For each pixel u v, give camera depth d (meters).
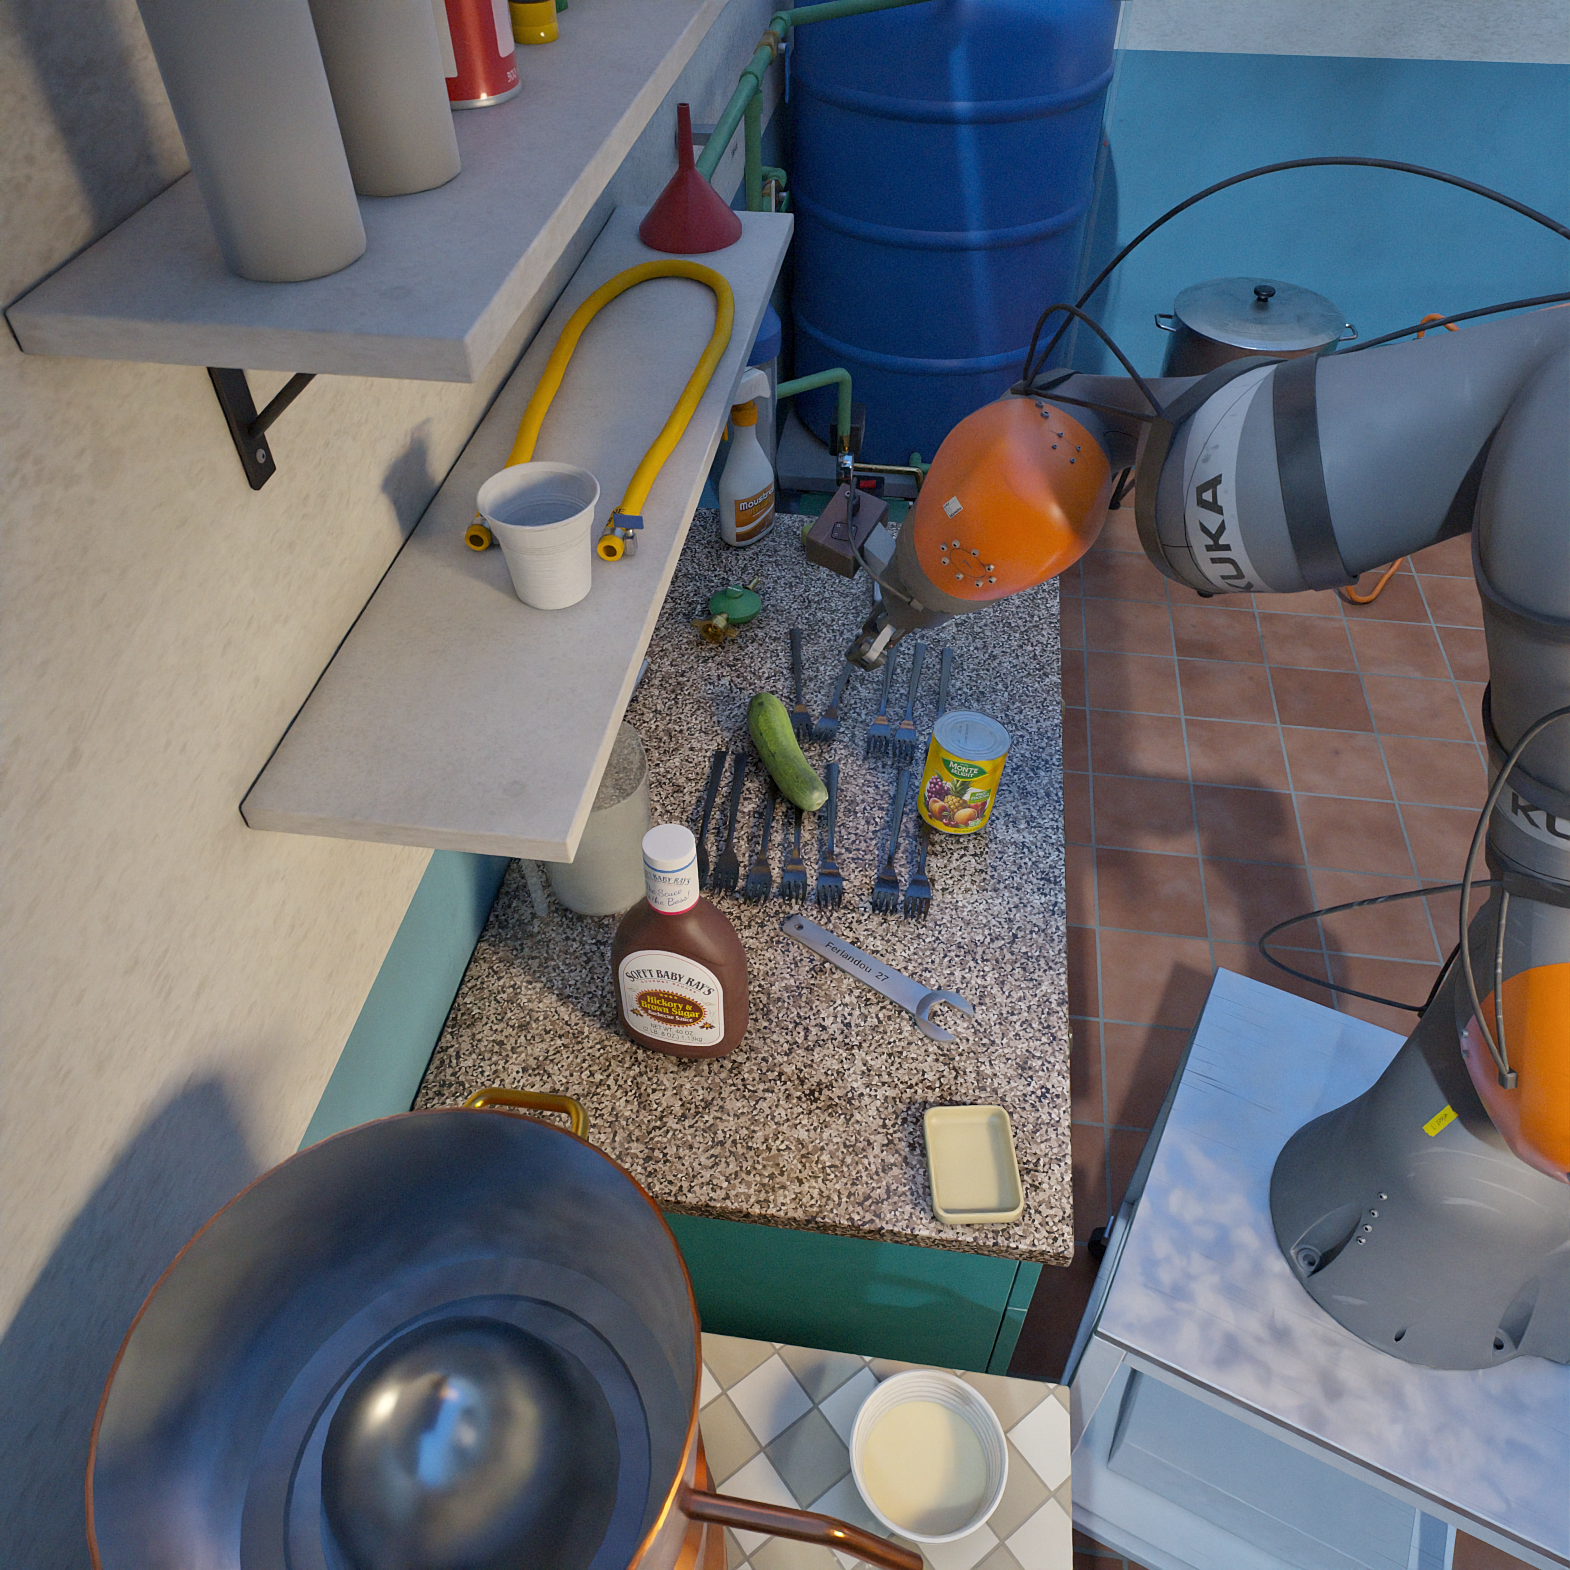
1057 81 2.129
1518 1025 0.762
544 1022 1.085
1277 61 2.594
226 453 0.676
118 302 0.510
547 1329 0.696
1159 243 2.889
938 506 0.857
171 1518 0.558
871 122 2.178
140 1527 0.528
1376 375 0.671
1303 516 0.678
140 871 0.637
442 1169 0.654
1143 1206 1.120
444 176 0.598
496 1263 0.716
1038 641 1.454
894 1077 1.044
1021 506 0.812
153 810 0.642
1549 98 2.572
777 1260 1.055
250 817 0.725
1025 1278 1.014
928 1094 1.032
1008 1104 1.025
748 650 1.446
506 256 0.540
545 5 0.756
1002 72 2.082
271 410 0.672
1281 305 2.632
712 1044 1.032
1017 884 1.192
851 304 2.433
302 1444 0.652
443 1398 0.565
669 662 1.432
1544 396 0.570
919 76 2.093
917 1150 0.996
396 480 0.889
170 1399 0.572
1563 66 2.529
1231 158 2.739
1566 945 0.725
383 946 0.946
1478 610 2.865
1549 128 2.610
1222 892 2.275
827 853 1.210
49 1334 0.601
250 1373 0.634
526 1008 1.095
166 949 0.666
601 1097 1.032
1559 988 0.735
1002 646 1.448
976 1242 0.944
